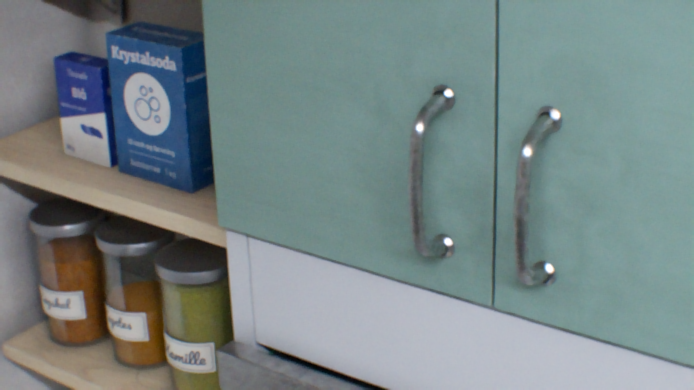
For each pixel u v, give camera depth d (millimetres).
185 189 1404
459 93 975
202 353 1492
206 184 1415
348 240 1098
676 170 884
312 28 1040
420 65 988
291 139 1097
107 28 1661
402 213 1051
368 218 1075
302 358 1201
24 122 1629
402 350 1119
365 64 1020
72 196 1452
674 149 879
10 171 1512
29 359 1634
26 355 1635
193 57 1351
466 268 1030
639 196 910
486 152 979
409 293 1090
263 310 1210
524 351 1036
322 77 1052
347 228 1094
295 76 1069
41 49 1625
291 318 1190
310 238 1125
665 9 846
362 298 1126
